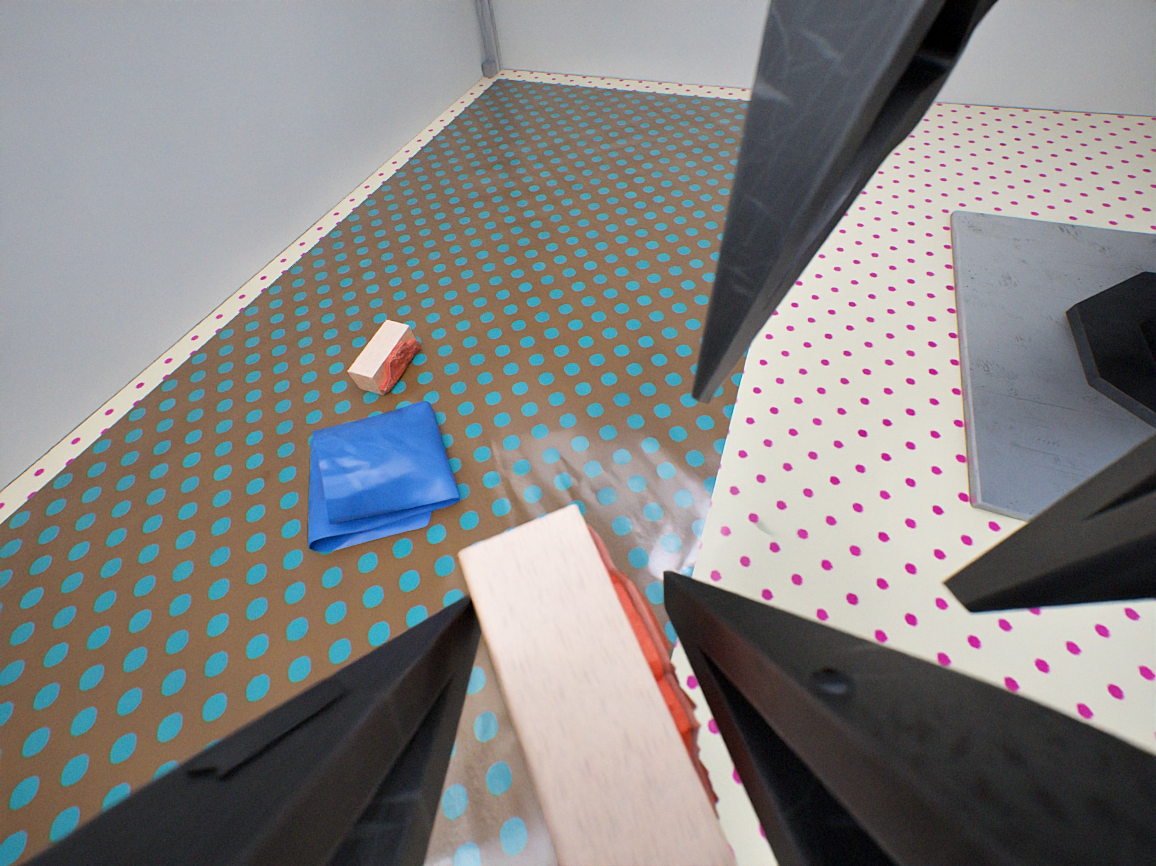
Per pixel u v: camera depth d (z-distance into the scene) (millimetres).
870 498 307
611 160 578
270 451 361
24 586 313
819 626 61
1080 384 336
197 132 409
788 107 57
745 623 65
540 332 415
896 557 284
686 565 289
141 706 266
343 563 306
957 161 523
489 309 437
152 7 360
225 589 301
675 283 440
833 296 416
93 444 377
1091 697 239
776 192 60
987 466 305
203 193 427
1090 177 488
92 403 395
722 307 70
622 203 522
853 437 334
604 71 716
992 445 313
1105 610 261
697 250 466
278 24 446
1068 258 410
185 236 423
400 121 620
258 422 379
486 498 325
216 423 381
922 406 344
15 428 355
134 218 385
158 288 415
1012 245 425
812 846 55
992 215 451
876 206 487
